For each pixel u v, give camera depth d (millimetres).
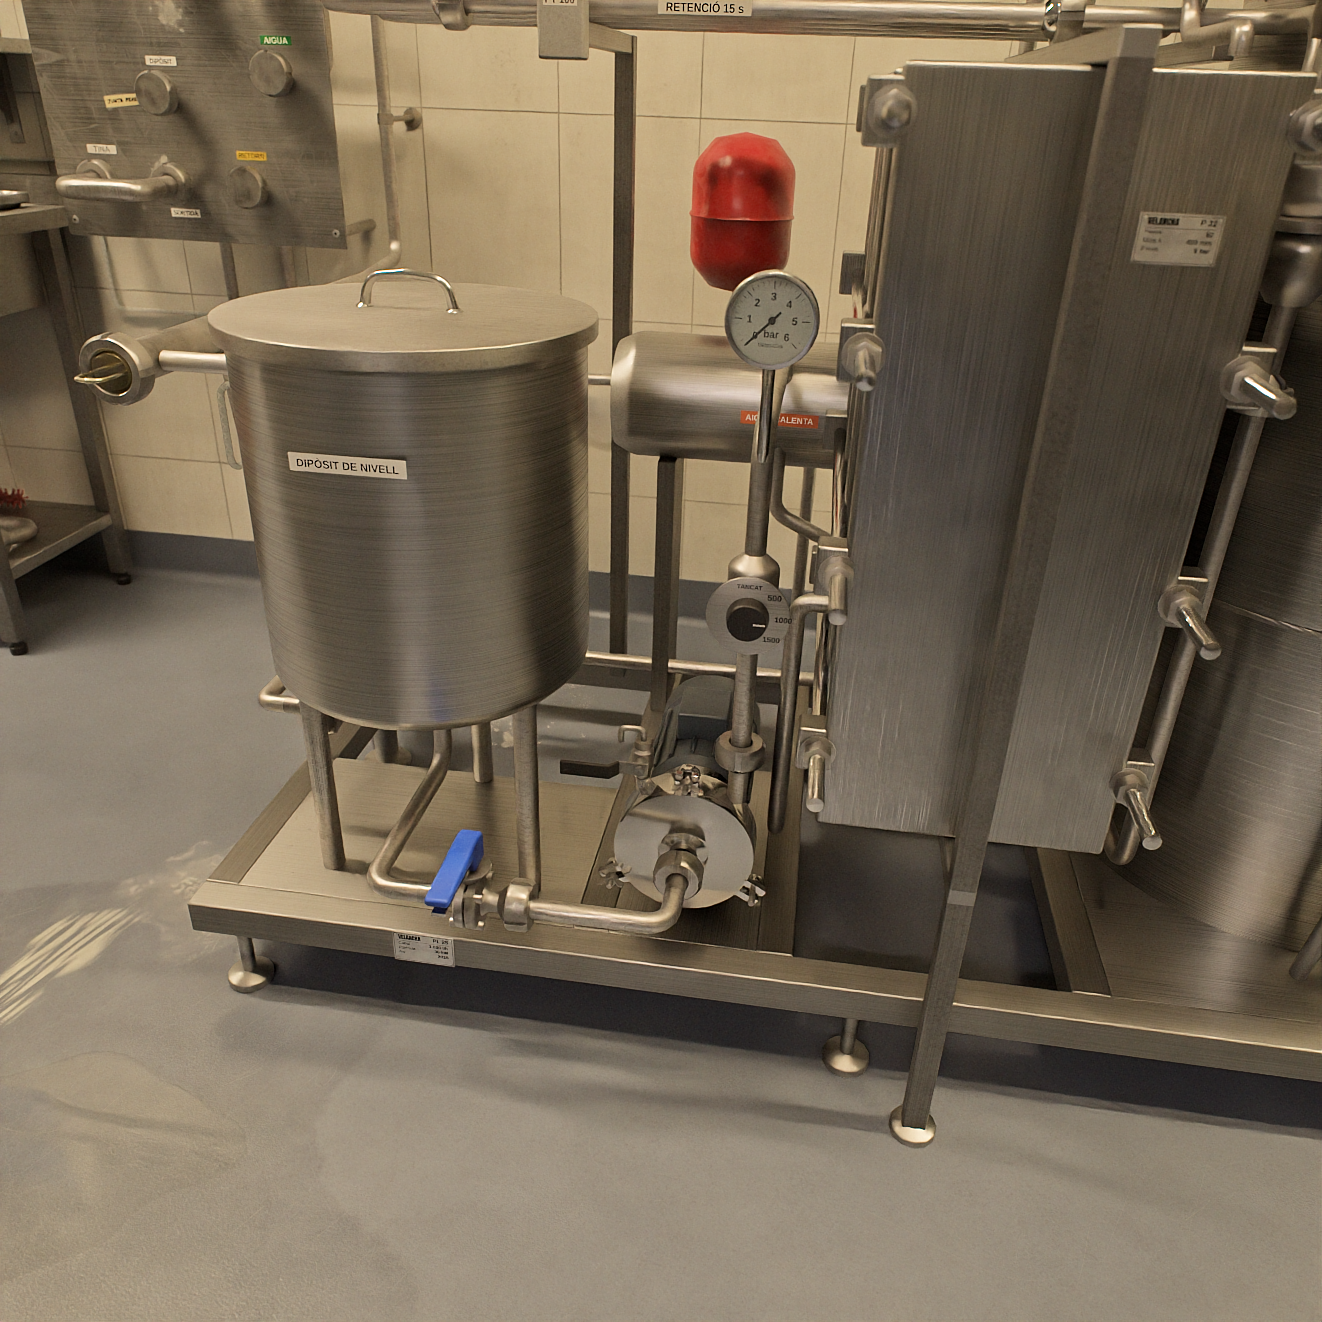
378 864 1323
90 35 2054
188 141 2118
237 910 1465
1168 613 1061
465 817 1666
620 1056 1450
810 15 1238
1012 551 1003
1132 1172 1317
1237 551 1318
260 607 2654
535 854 1483
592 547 2595
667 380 1660
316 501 1159
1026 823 1220
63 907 1674
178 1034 1459
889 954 1641
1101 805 1194
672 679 2026
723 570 2571
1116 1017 1341
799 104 2093
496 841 1616
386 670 1243
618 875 1423
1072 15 1188
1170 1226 1254
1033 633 1112
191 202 2172
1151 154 899
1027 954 1651
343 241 2163
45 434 2673
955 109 905
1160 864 1522
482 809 1686
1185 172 902
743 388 1647
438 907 1171
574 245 2277
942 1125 1368
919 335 993
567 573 1315
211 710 2212
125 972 1557
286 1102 1367
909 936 1678
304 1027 1477
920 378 1011
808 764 1192
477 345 1095
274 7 1984
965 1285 1183
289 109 2062
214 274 2422
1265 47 1201
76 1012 1487
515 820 1664
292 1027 1476
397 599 1200
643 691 2342
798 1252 1211
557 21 1227
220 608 2642
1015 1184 1297
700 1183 1284
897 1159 1322
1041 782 1192
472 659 1256
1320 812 1360
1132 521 1043
